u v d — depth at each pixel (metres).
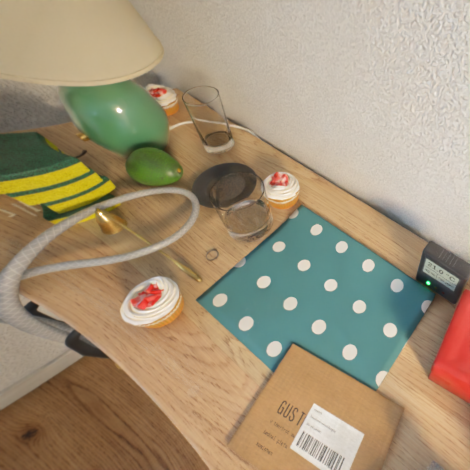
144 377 0.445
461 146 0.463
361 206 0.659
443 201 0.551
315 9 0.471
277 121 0.707
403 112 0.488
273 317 0.505
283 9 0.507
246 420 0.417
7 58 0.491
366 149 0.589
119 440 1.062
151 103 0.649
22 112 0.811
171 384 0.441
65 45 0.495
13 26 0.478
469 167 0.477
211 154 0.718
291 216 0.622
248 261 0.562
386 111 0.507
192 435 0.410
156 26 0.767
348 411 0.431
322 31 0.488
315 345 0.484
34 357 1.105
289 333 0.492
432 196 0.560
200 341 0.475
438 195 0.550
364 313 0.520
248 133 0.772
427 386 0.462
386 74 0.466
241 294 0.524
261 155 0.729
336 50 0.494
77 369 1.170
